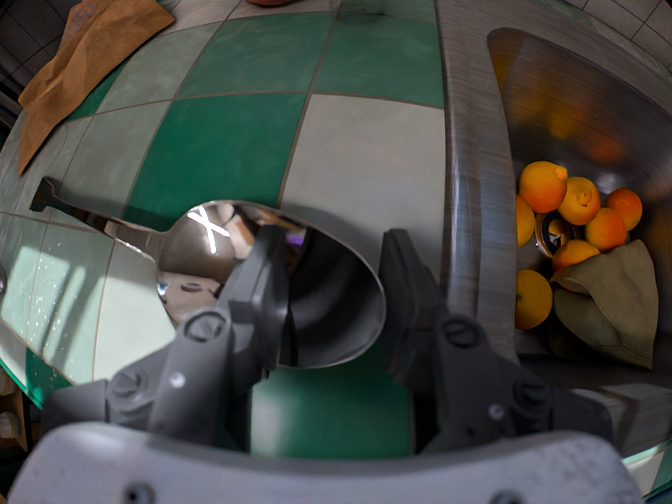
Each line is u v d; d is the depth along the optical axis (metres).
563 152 0.259
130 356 0.112
